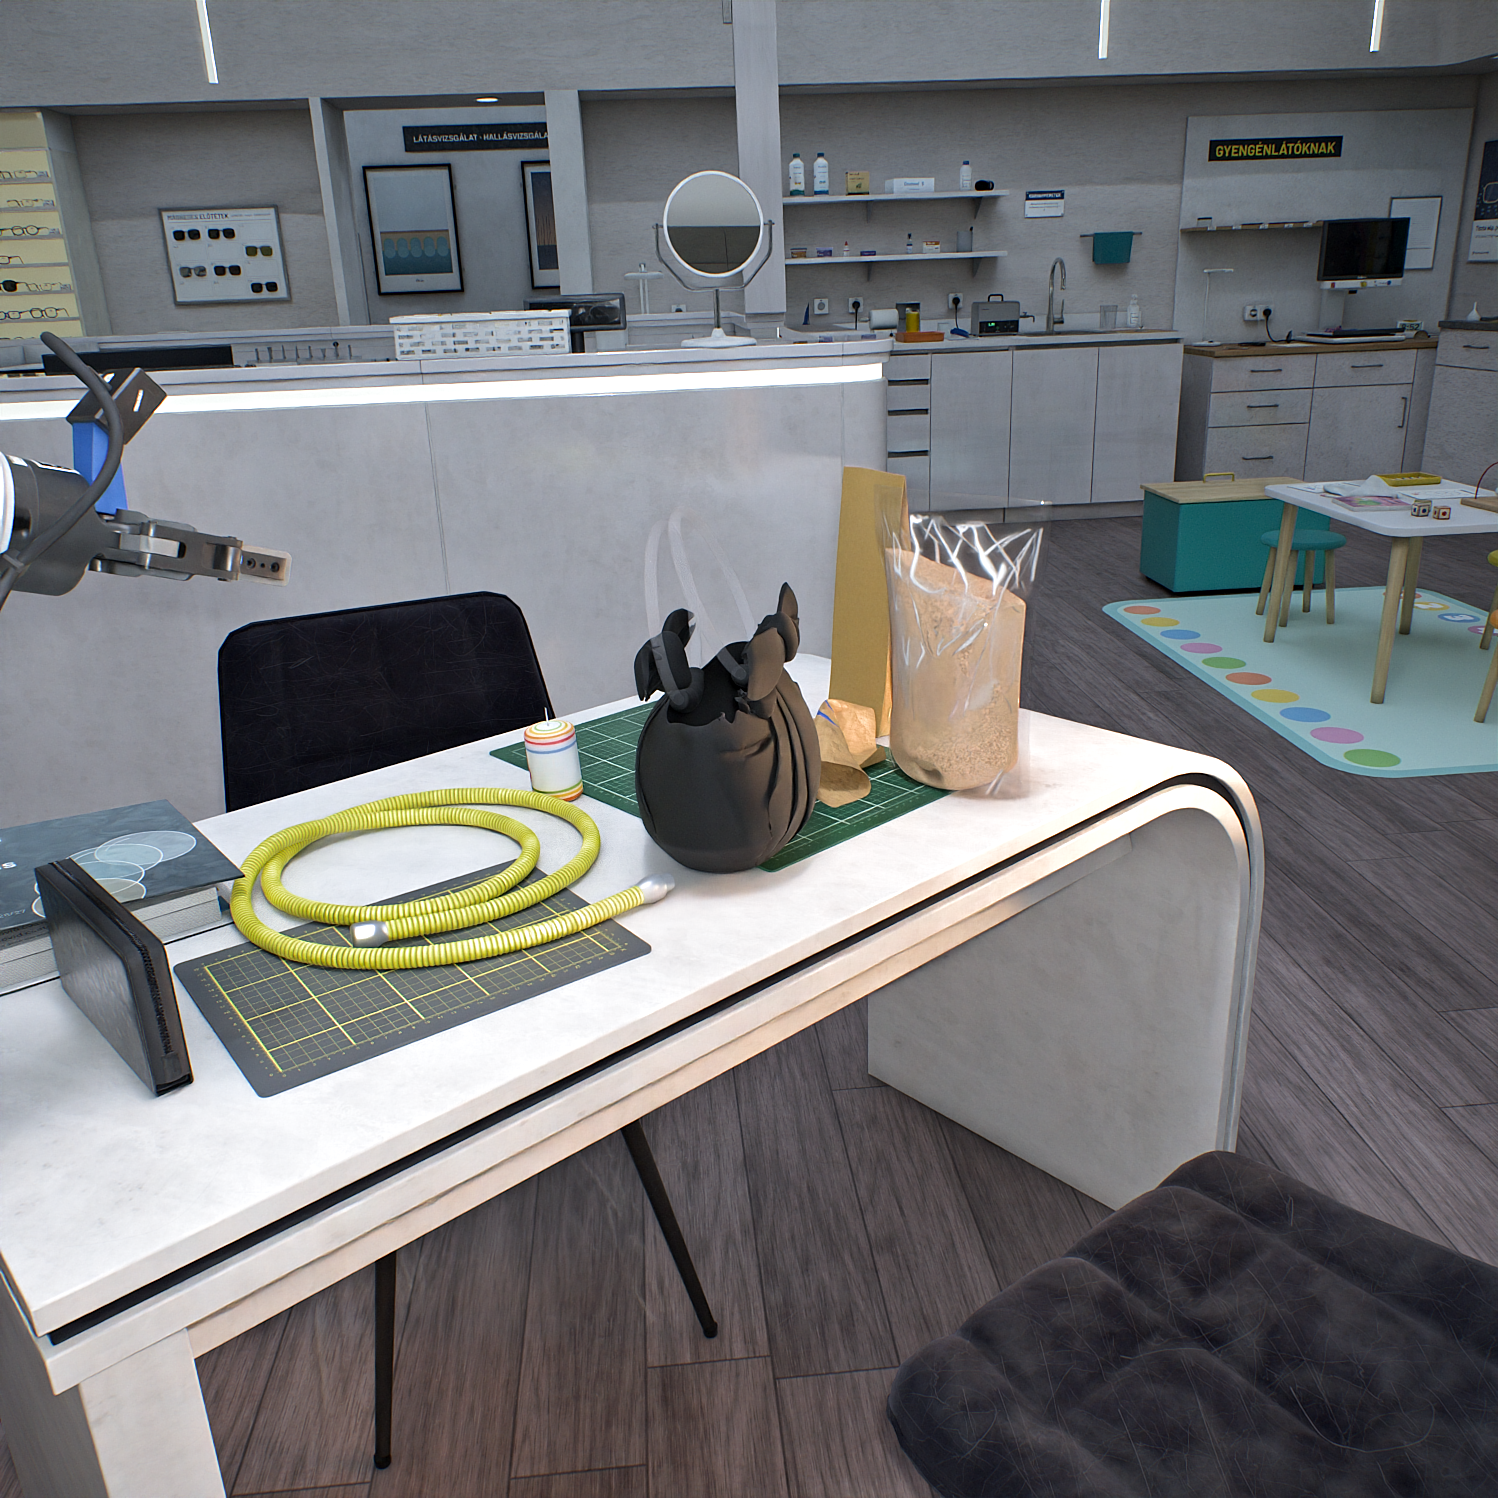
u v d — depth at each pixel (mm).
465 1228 1814
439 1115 813
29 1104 838
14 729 2452
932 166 6520
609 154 6373
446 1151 831
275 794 1642
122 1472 727
